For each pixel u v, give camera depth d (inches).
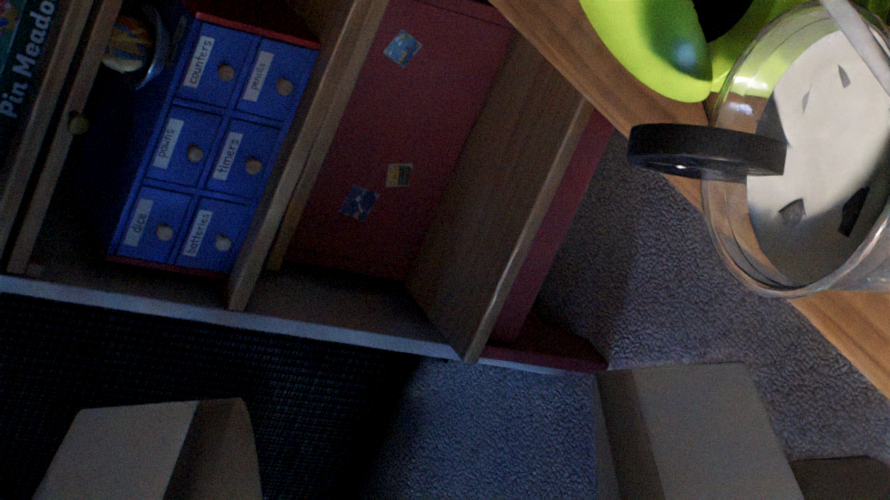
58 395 98.08
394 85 85.59
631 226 92.16
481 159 87.82
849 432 79.02
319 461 106.06
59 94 73.64
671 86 28.23
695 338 87.40
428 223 90.59
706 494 2.79
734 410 3.11
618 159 93.65
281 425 102.72
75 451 3.05
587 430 92.80
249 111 79.22
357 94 84.89
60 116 74.40
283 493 107.17
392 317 89.87
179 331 99.51
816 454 80.35
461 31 85.80
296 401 105.81
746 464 2.89
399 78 85.52
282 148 80.83
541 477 95.22
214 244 81.82
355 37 78.52
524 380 97.42
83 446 3.07
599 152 85.49
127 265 82.33
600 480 3.42
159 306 81.08
